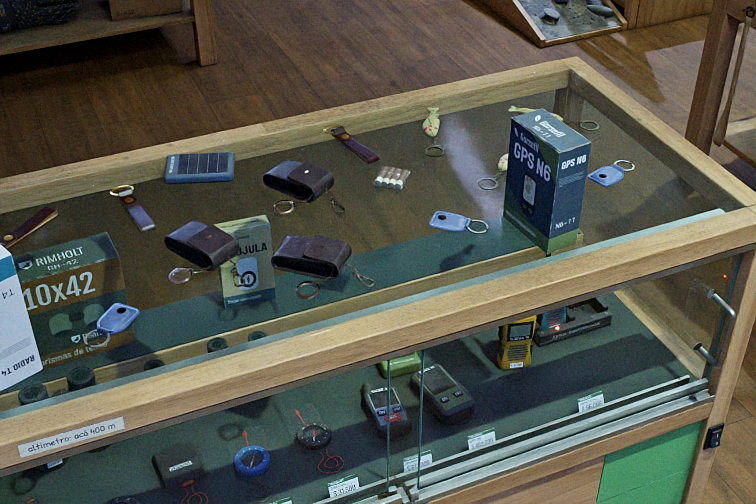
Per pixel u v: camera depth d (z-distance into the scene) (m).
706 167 1.582
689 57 3.908
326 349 1.256
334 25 4.143
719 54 2.930
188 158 1.573
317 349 1.254
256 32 4.092
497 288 1.348
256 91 3.699
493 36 4.058
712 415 1.715
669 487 1.818
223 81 3.761
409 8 4.274
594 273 1.381
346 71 3.822
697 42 4.012
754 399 2.460
